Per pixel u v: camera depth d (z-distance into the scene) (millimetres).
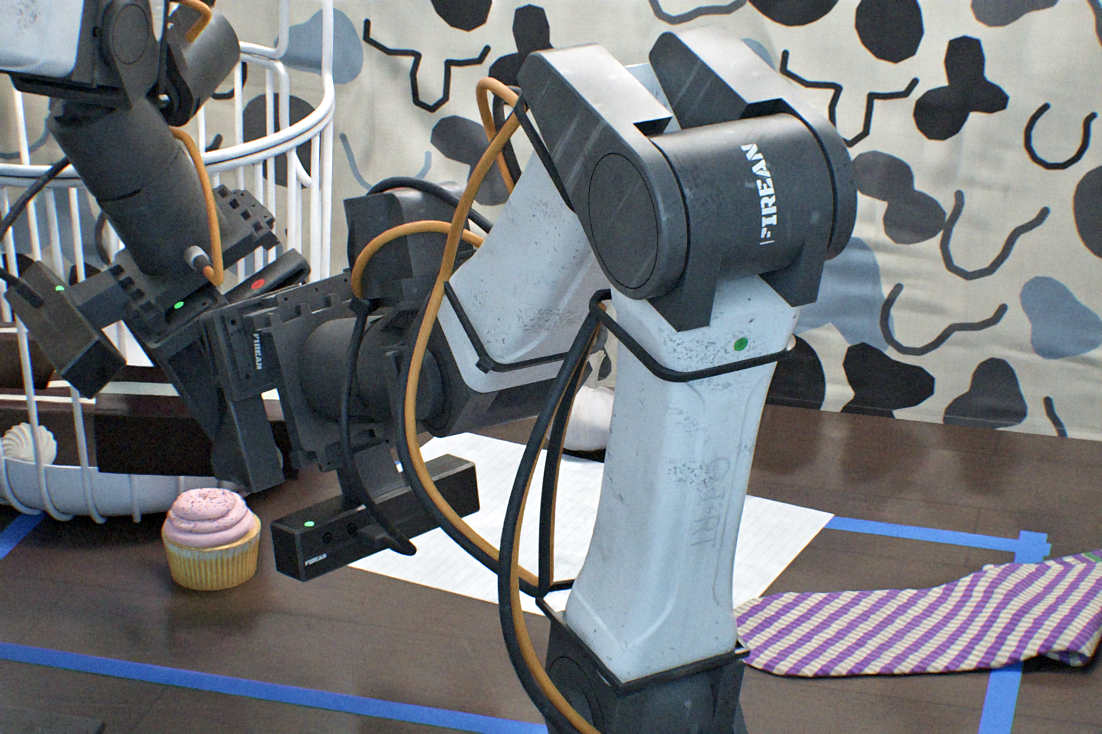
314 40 1770
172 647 1458
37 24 1231
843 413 1769
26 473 1570
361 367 1256
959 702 1400
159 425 1422
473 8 1727
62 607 1504
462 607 1503
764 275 991
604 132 949
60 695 1408
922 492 1650
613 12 1700
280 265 1378
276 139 1518
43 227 1892
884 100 1673
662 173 927
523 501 1006
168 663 1441
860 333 1743
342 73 1774
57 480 1565
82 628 1479
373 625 1483
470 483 1358
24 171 1462
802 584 1531
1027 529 1600
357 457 1316
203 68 1369
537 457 1006
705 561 1043
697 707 1096
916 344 1735
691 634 1066
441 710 1392
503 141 1038
